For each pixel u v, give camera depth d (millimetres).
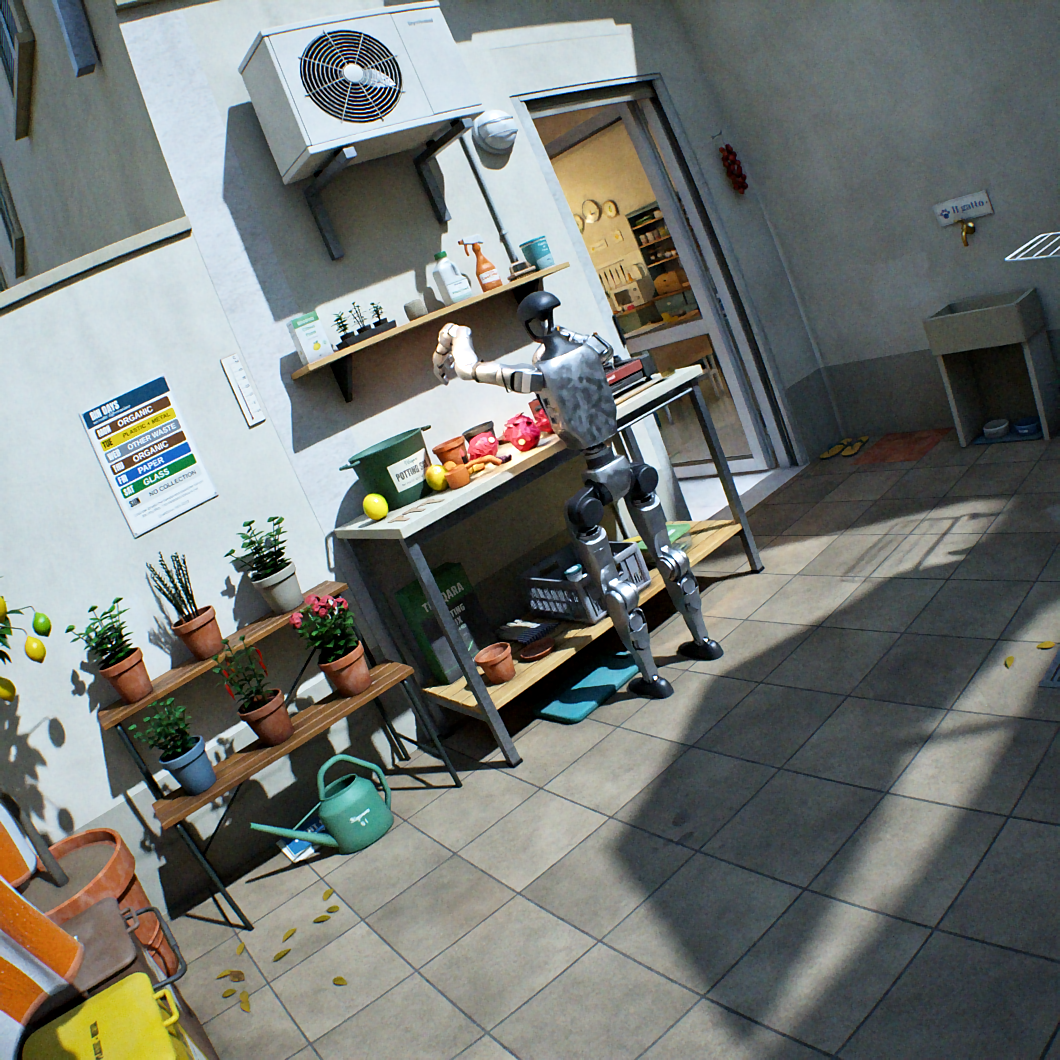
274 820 2637
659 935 1626
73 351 2303
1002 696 1853
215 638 2403
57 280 2246
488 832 2270
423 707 2978
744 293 4030
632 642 2602
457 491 2516
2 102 4917
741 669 2586
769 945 1468
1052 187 2873
